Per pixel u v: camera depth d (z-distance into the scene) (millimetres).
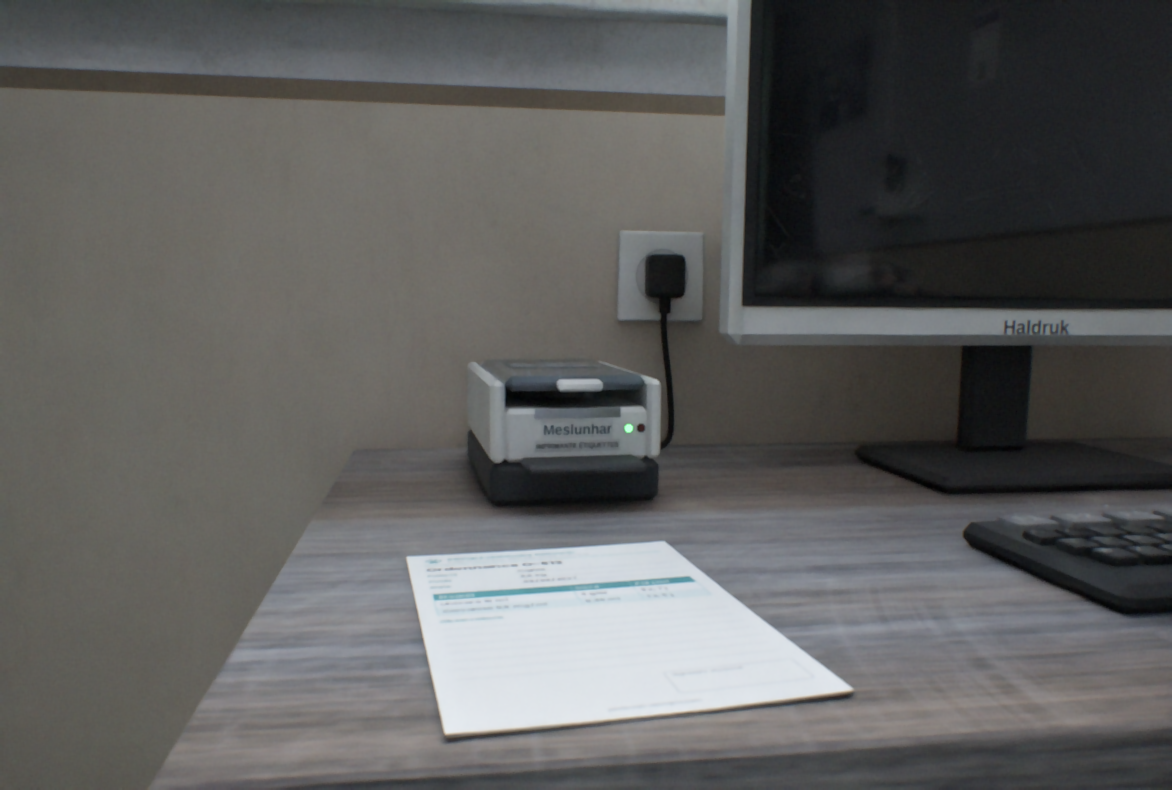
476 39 835
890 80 703
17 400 811
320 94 820
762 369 911
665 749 296
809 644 386
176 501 841
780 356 912
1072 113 729
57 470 823
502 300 865
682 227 883
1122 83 732
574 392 741
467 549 523
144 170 805
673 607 426
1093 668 364
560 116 853
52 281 804
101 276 810
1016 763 311
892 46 701
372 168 834
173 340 825
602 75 855
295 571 479
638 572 479
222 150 813
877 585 466
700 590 451
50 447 820
